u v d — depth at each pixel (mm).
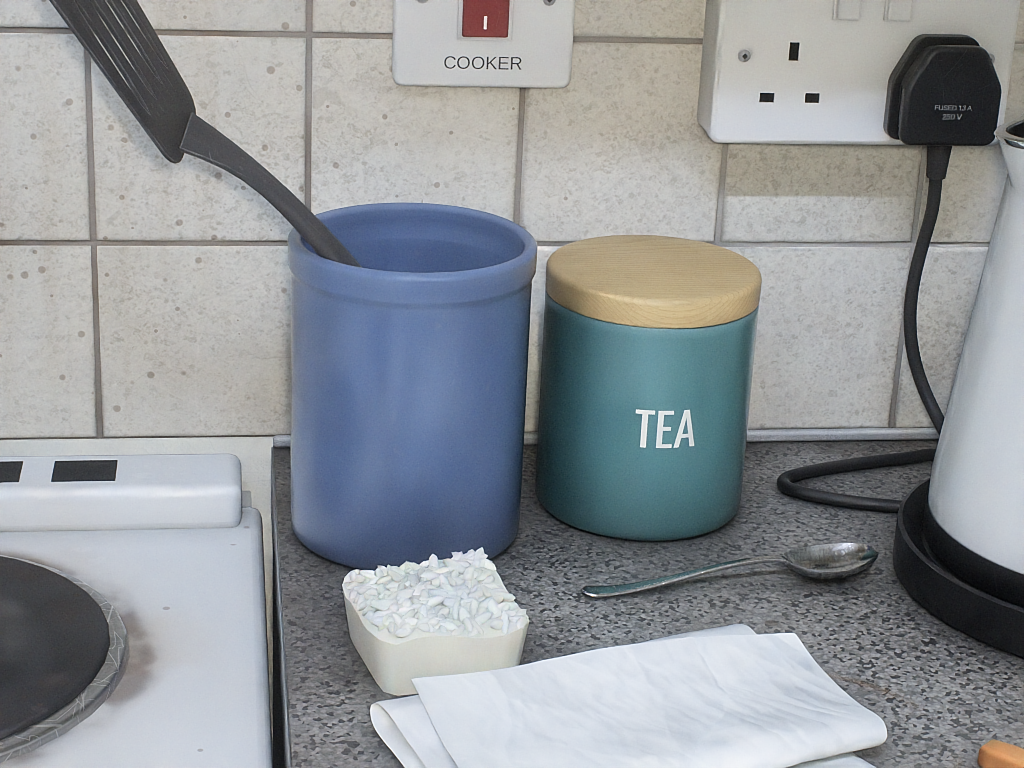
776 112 954
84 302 978
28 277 969
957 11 948
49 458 979
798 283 1025
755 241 1014
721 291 898
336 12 942
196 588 906
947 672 828
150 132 794
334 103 958
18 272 968
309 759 745
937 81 933
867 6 941
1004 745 756
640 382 898
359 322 845
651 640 813
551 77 958
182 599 896
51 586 885
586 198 993
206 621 878
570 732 746
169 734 790
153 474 967
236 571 924
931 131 941
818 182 1006
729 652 804
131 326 985
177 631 868
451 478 872
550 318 922
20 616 858
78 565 922
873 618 870
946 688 815
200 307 986
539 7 945
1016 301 829
